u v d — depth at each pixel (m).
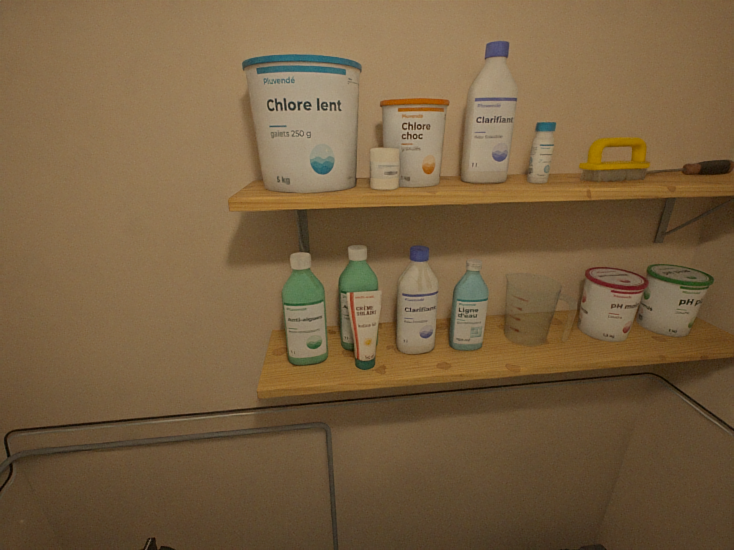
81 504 1.069
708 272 0.975
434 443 1.154
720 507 0.975
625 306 0.826
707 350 0.831
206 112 0.737
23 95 0.689
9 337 0.858
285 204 0.588
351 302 0.733
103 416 0.968
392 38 0.729
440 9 0.721
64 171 0.744
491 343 0.865
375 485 1.191
